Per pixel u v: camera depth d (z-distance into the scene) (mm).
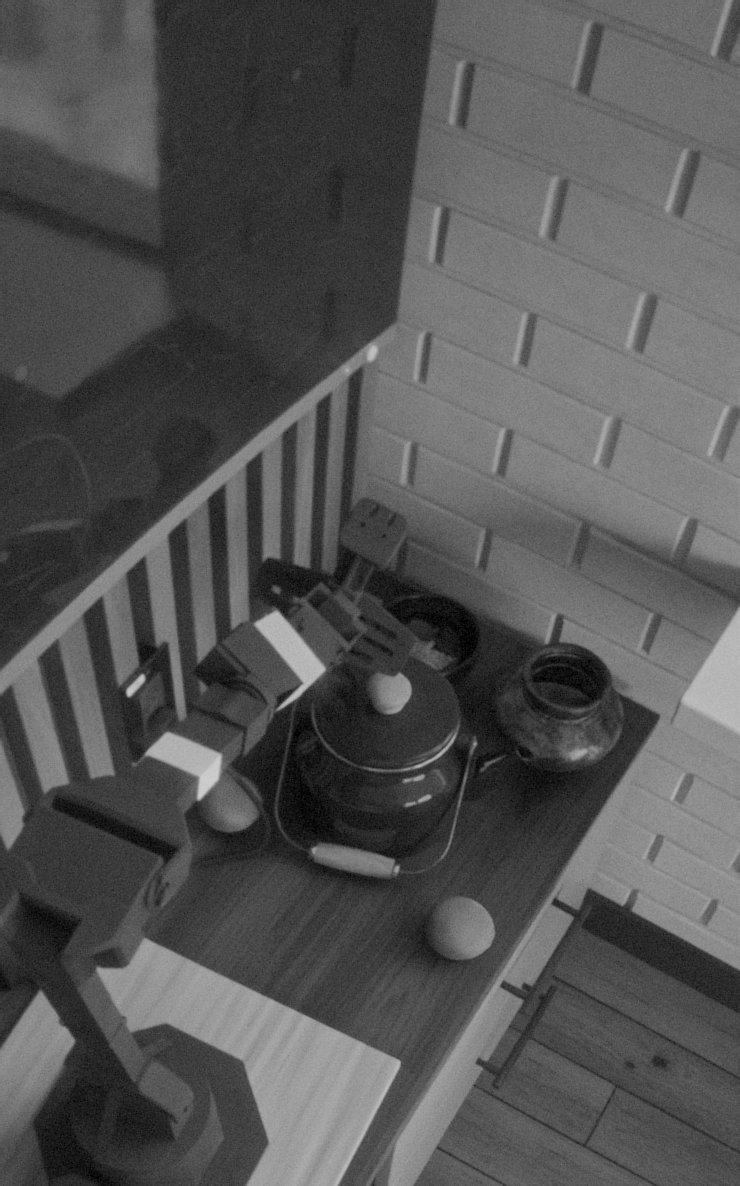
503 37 869
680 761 1529
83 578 768
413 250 1082
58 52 472
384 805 1171
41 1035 1079
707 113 859
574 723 1272
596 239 999
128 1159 967
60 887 672
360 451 1239
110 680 1036
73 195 546
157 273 651
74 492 705
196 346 735
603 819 1471
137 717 1092
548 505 1292
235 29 571
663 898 1787
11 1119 1038
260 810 1185
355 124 738
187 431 786
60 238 558
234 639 832
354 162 767
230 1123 1074
